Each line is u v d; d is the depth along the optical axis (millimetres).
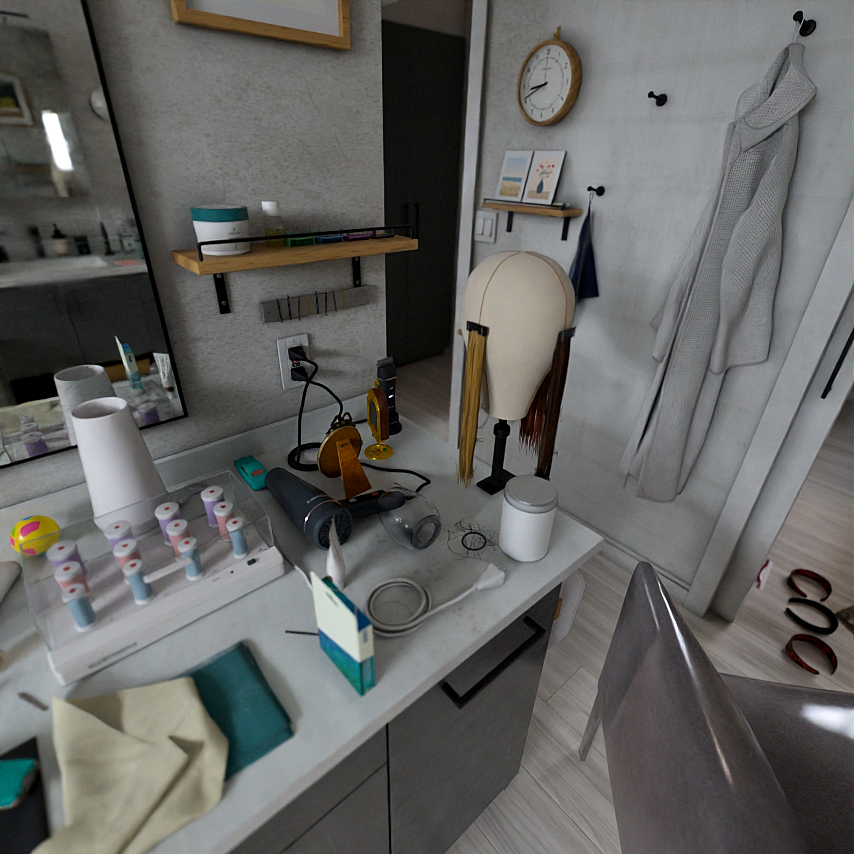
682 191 1394
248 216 799
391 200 3097
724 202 1190
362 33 882
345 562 794
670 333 1384
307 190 928
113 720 562
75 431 724
